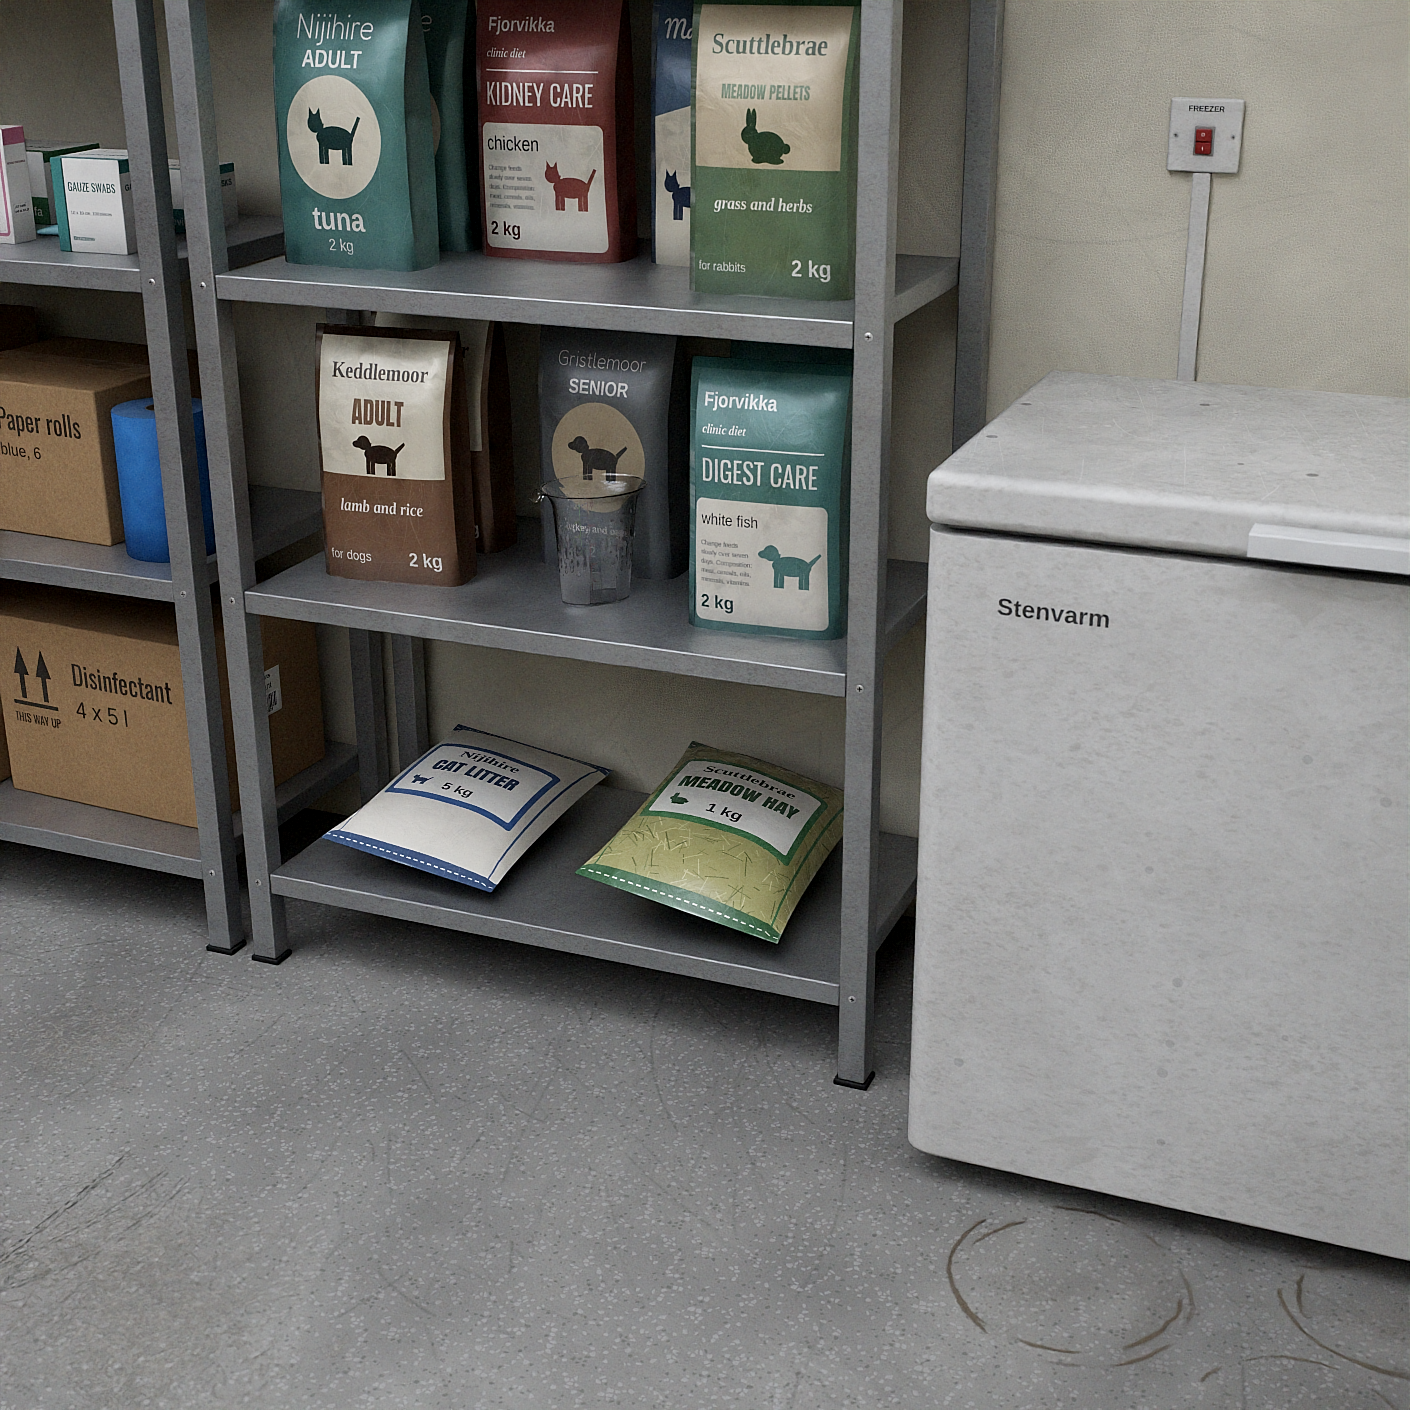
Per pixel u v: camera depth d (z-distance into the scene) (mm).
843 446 2452
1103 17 2494
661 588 2703
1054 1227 2325
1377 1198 2184
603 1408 2053
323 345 2667
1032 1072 2294
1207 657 2053
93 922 3024
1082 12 2501
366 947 2948
